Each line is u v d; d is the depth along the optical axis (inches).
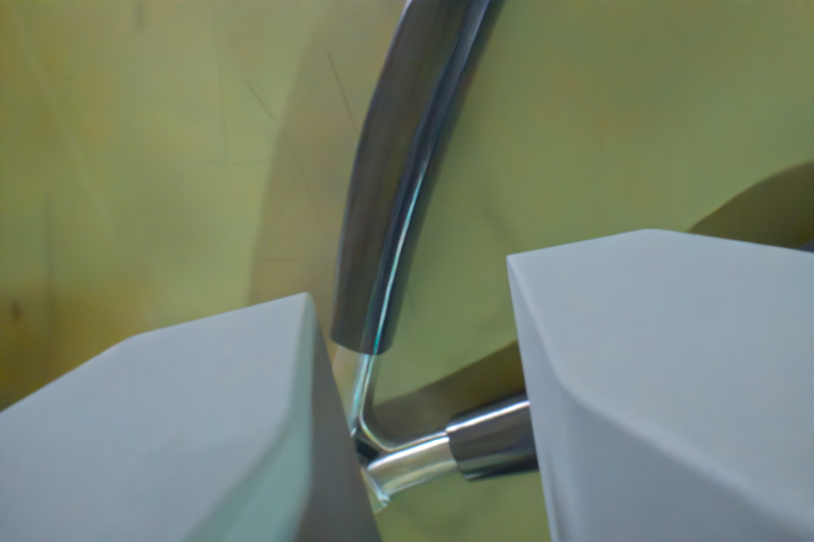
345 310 3.98
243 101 4.58
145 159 5.00
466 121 3.95
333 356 4.49
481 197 3.96
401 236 3.83
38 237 5.60
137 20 4.90
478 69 3.89
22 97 5.51
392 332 4.06
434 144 3.71
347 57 4.22
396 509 4.42
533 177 3.83
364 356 4.06
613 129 3.62
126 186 5.11
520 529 4.07
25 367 5.86
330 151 4.34
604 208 3.68
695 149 3.47
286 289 4.59
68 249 5.45
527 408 3.61
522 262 1.97
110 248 5.25
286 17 4.38
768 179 3.34
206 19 4.64
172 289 5.02
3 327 5.94
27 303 5.75
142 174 5.03
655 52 3.50
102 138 5.16
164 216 4.98
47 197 5.50
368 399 4.17
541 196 3.82
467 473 3.77
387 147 3.75
